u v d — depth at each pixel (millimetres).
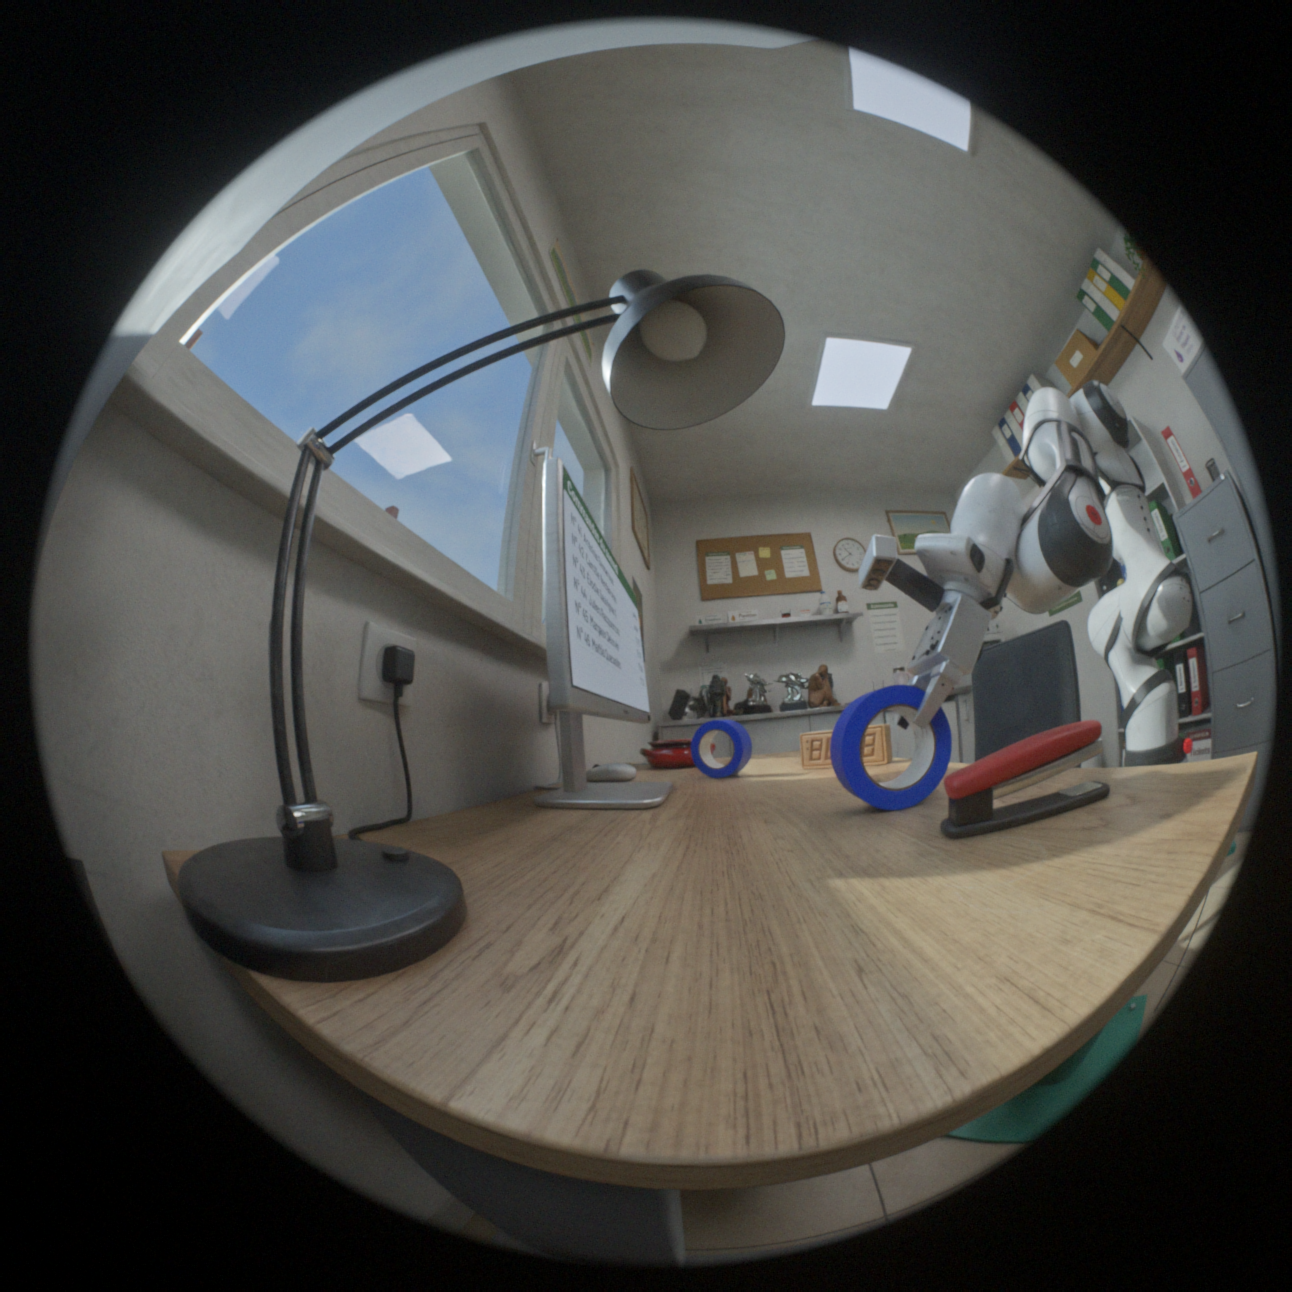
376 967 81
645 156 641
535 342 225
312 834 122
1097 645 343
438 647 480
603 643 521
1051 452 269
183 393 85
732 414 2294
